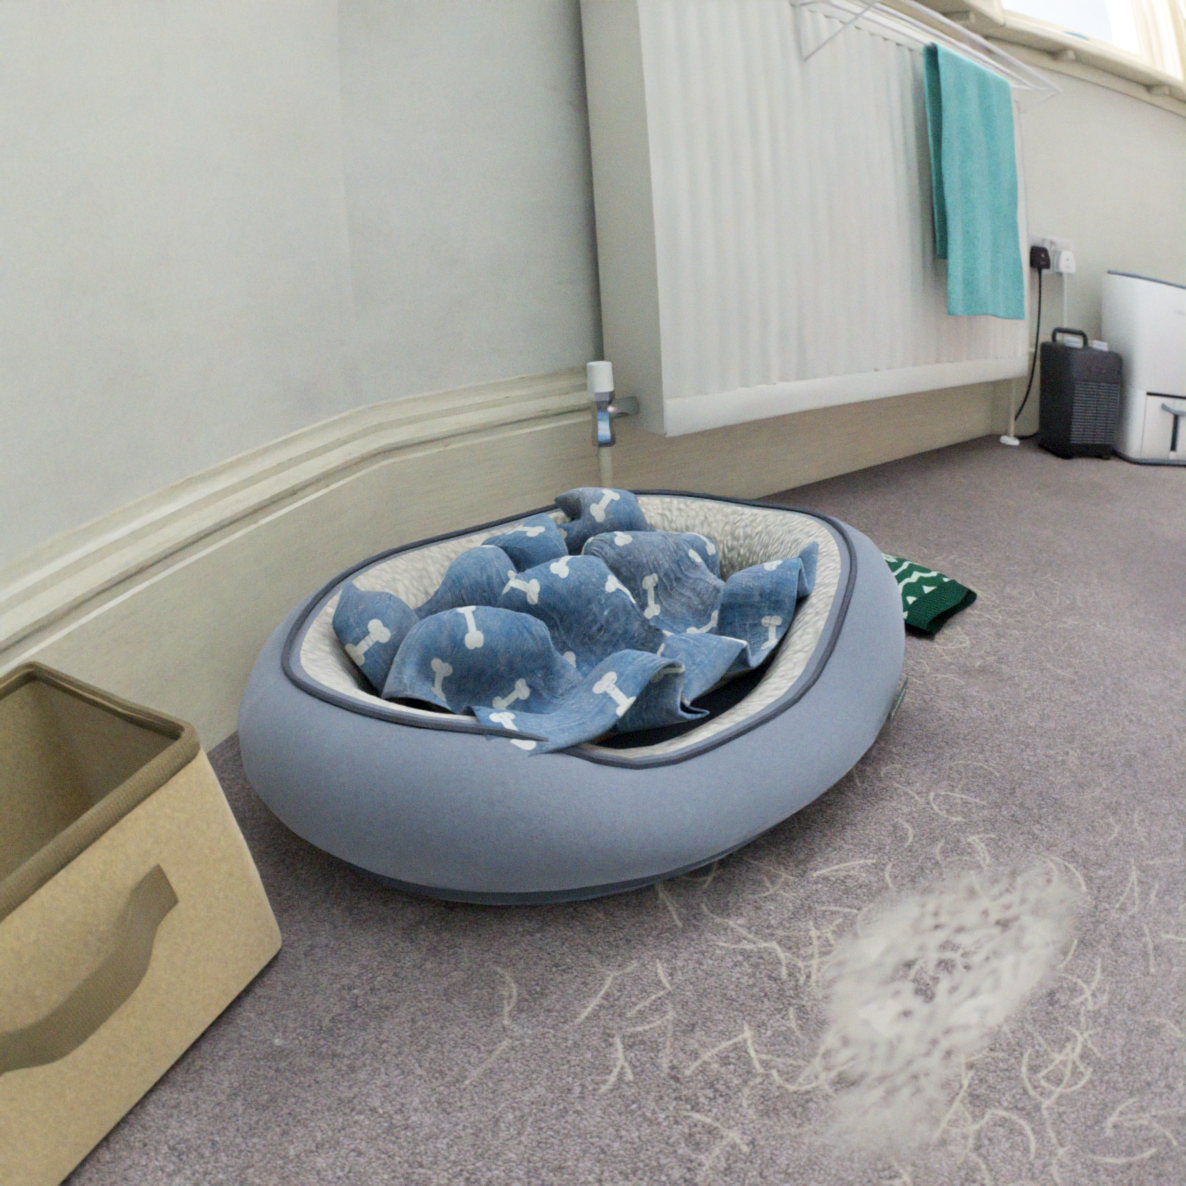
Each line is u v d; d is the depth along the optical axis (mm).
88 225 427
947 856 446
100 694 373
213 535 590
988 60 805
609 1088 324
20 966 232
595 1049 347
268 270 613
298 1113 303
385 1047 348
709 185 757
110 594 497
